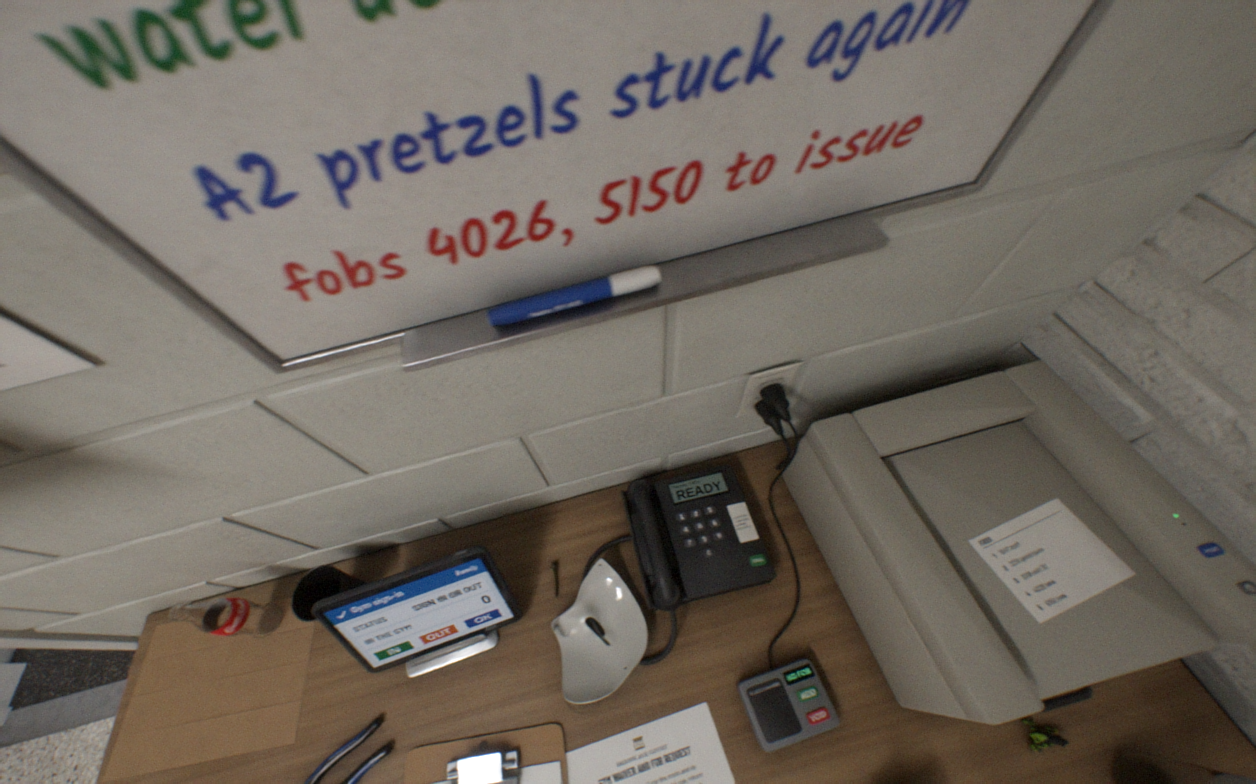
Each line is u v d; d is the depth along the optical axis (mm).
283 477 519
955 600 483
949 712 481
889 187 348
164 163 221
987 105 307
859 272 456
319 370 388
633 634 647
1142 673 573
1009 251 497
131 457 425
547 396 509
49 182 214
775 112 275
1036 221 463
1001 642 459
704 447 761
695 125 270
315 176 243
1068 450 569
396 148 240
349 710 656
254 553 676
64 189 220
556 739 605
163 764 647
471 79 223
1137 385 570
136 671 722
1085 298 602
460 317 351
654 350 485
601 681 622
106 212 233
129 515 507
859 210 361
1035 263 522
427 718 639
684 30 227
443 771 602
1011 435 614
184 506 519
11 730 1370
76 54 183
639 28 222
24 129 198
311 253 279
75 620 727
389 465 553
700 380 563
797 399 683
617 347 464
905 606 510
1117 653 473
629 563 722
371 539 743
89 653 1473
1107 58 319
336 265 290
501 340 333
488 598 643
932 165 340
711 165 295
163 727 673
